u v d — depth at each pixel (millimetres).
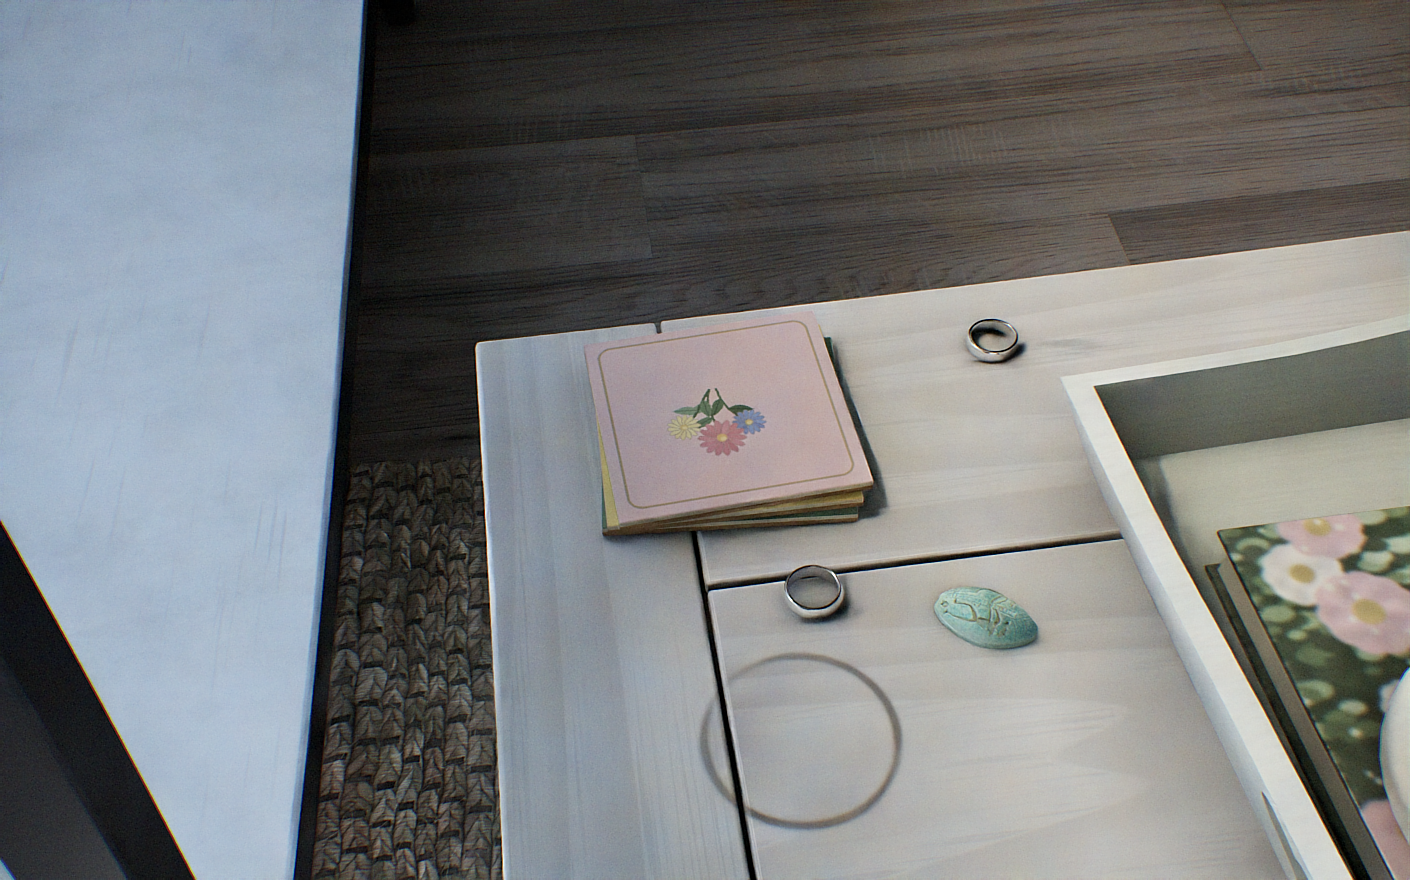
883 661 569
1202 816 527
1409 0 1728
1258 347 617
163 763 860
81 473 1001
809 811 530
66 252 1143
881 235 1499
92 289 1116
